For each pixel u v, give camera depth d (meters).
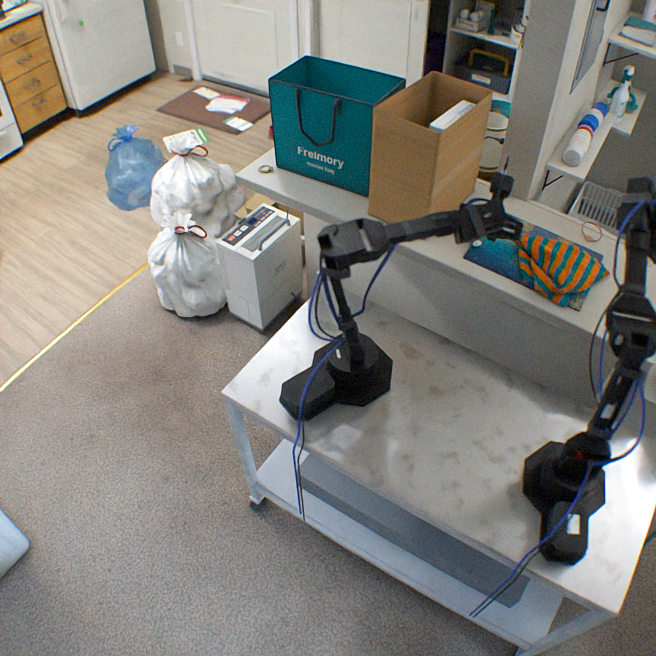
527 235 1.428
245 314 2.420
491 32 2.962
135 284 2.677
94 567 1.776
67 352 2.402
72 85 3.571
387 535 1.615
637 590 1.677
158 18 3.961
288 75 1.553
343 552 1.831
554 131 1.548
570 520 1.086
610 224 2.863
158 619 1.668
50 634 1.609
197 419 2.182
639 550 1.079
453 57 3.292
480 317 1.881
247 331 2.477
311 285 2.348
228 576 1.774
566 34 1.200
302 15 3.252
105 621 1.653
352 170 1.561
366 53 3.227
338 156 1.551
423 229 1.079
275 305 2.419
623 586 1.029
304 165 1.644
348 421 1.323
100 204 3.116
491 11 2.874
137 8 3.661
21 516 1.887
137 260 2.791
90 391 2.266
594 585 1.037
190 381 2.302
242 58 3.783
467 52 3.452
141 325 2.504
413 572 1.572
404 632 1.644
